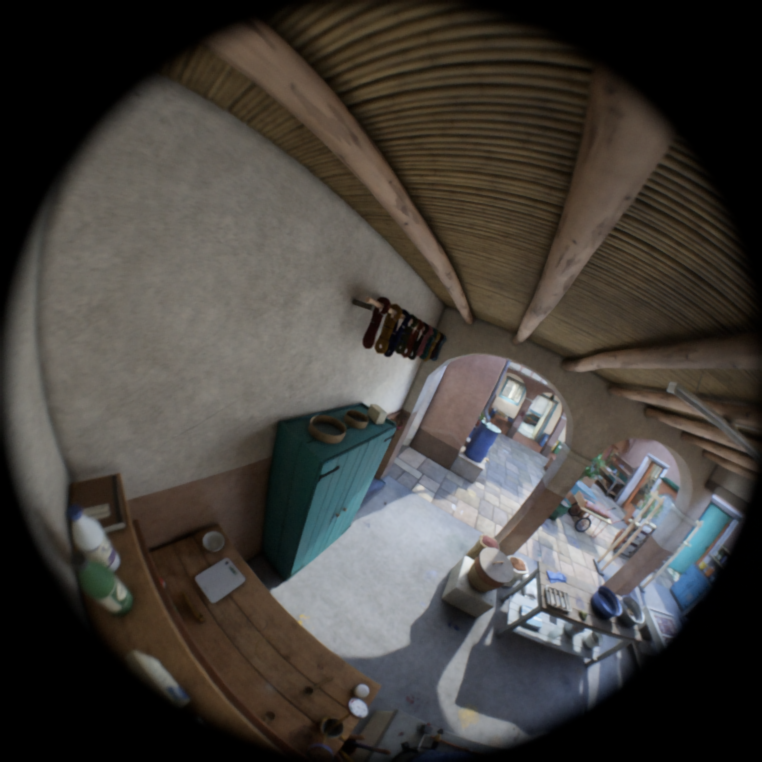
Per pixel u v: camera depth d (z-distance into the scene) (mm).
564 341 1506
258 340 848
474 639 1185
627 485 4867
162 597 331
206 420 762
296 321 977
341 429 1351
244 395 895
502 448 6648
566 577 1338
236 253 601
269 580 1304
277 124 370
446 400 4253
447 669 901
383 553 2022
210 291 589
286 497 1177
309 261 872
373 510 2613
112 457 424
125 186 218
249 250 634
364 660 913
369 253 1155
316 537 1386
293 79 171
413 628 1260
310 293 967
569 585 1236
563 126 171
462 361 4069
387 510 2696
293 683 379
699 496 936
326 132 312
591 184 184
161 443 600
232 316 702
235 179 452
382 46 131
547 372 2088
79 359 283
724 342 197
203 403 727
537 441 9157
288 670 427
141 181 245
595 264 494
